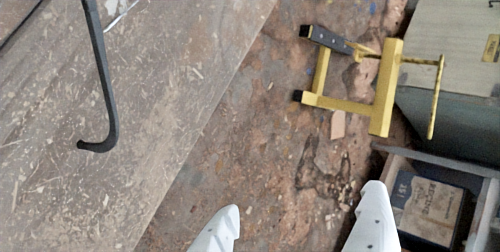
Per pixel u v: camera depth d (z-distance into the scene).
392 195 2.191
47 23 0.326
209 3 0.432
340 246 2.161
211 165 1.562
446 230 1.982
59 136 0.336
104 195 0.364
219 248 0.164
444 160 2.075
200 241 0.161
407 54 2.237
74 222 0.347
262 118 1.735
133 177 0.382
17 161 0.316
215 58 0.441
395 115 2.496
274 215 1.810
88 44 0.349
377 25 2.316
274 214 1.809
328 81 2.032
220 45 0.444
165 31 0.398
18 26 0.320
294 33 1.848
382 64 1.750
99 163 0.360
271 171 1.785
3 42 0.309
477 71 1.990
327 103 1.864
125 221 0.378
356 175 2.236
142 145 0.387
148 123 0.390
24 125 0.318
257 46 1.698
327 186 2.063
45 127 0.329
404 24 2.491
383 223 0.145
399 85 2.145
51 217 0.334
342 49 2.000
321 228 2.044
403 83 2.142
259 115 1.722
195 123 0.427
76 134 0.345
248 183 1.696
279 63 1.791
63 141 0.338
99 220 0.362
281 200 1.836
